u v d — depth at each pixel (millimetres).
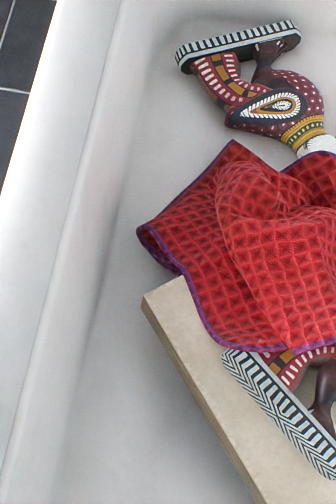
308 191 683
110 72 613
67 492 602
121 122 662
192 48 731
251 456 586
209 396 595
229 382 600
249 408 596
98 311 654
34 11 1686
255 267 608
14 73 1626
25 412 513
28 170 574
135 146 713
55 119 590
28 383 518
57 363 566
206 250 632
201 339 607
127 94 670
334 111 737
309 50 762
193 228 651
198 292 615
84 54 613
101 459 612
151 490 605
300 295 600
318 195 687
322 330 581
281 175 673
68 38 618
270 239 611
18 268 545
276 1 745
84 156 582
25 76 1624
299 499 581
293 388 588
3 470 496
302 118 706
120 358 643
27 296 538
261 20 763
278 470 585
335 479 574
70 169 575
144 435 620
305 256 611
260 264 608
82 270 600
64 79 604
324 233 622
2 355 522
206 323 606
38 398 532
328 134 708
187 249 638
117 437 619
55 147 581
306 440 572
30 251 550
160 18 743
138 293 664
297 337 581
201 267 621
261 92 714
